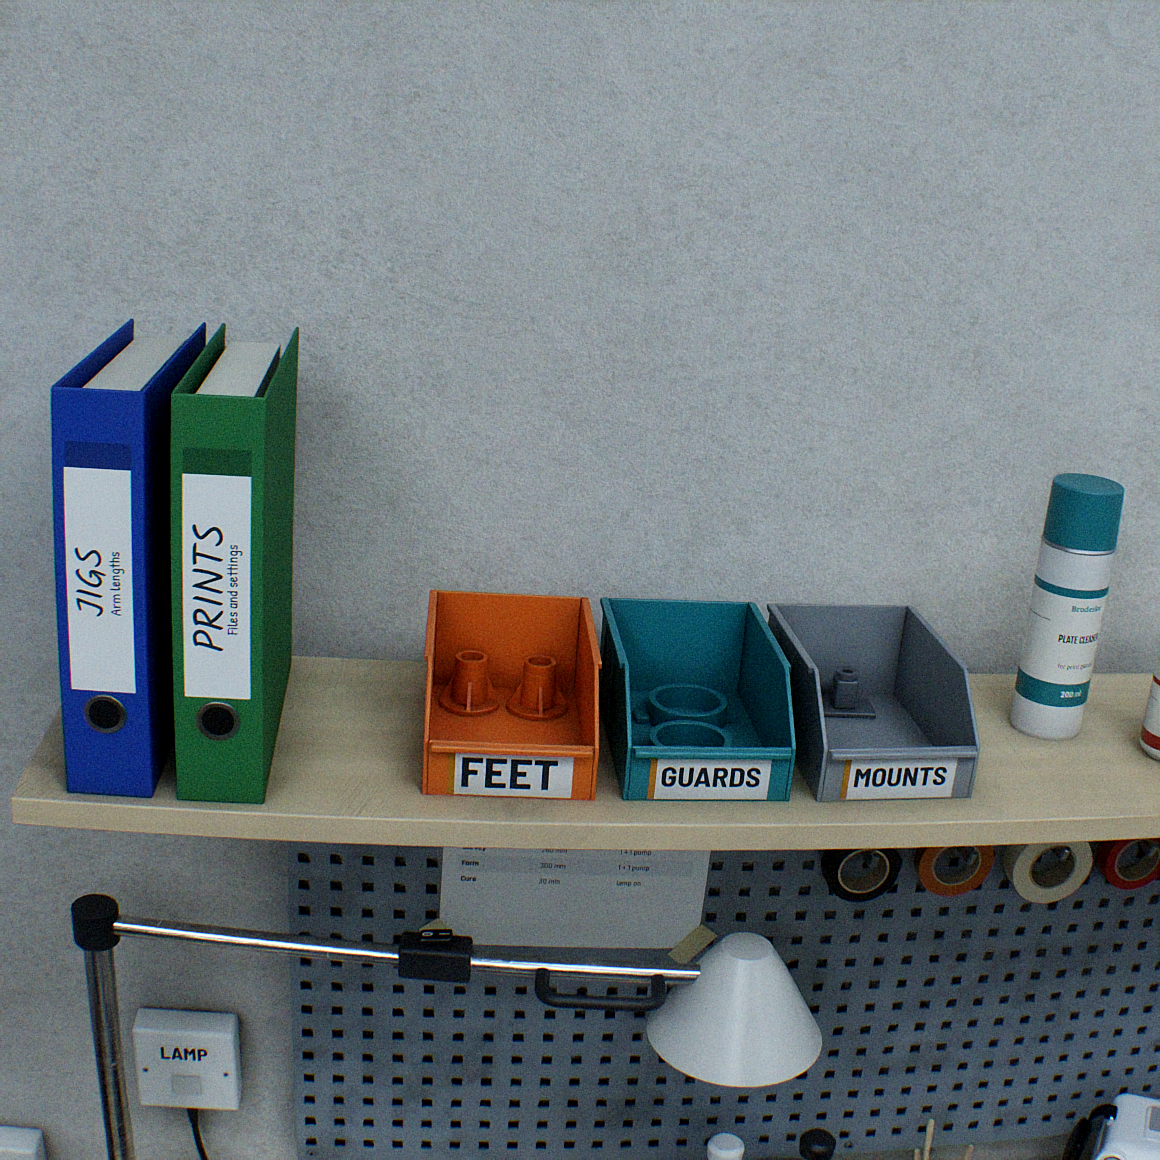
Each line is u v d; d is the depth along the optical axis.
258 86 0.976
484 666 0.986
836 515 1.118
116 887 1.111
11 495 1.021
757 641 1.008
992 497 1.134
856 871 1.173
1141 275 1.106
